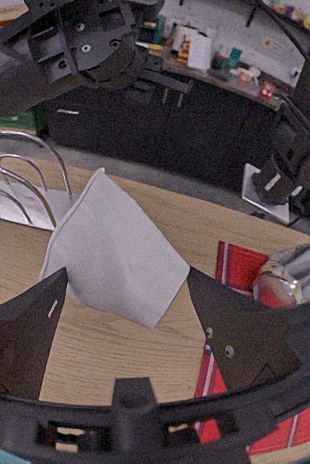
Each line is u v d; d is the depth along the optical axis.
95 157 1.686
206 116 1.200
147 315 0.102
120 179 0.269
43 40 0.089
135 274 0.105
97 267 0.119
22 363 0.060
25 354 0.063
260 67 1.223
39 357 0.074
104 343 0.172
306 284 0.170
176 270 0.111
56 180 0.248
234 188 1.793
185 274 0.111
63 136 1.514
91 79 0.134
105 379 0.155
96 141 1.527
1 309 0.064
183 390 0.161
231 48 1.157
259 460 0.121
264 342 0.060
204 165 1.559
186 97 1.114
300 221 1.843
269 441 0.132
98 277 0.118
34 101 0.122
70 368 0.153
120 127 1.386
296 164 0.208
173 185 1.695
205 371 0.171
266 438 0.134
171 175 1.748
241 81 1.077
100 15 0.088
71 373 0.150
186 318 0.199
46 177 0.247
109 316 0.185
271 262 0.201
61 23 0.081
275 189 0.268
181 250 0.236
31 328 0.071
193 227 0.254
